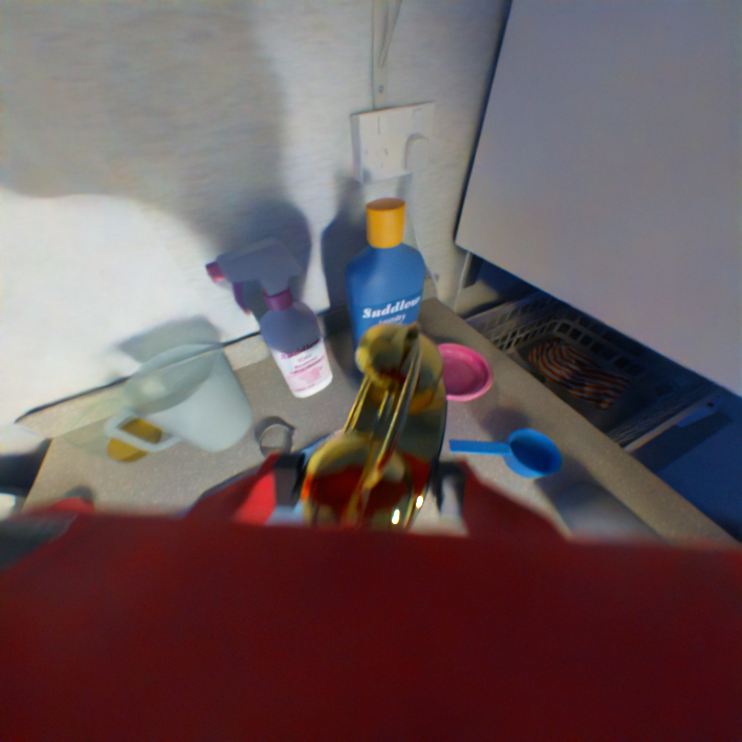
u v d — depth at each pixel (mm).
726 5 177
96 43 210
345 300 516
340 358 486
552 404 378
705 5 184
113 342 384
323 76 278
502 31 315
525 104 307
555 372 716
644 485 298
